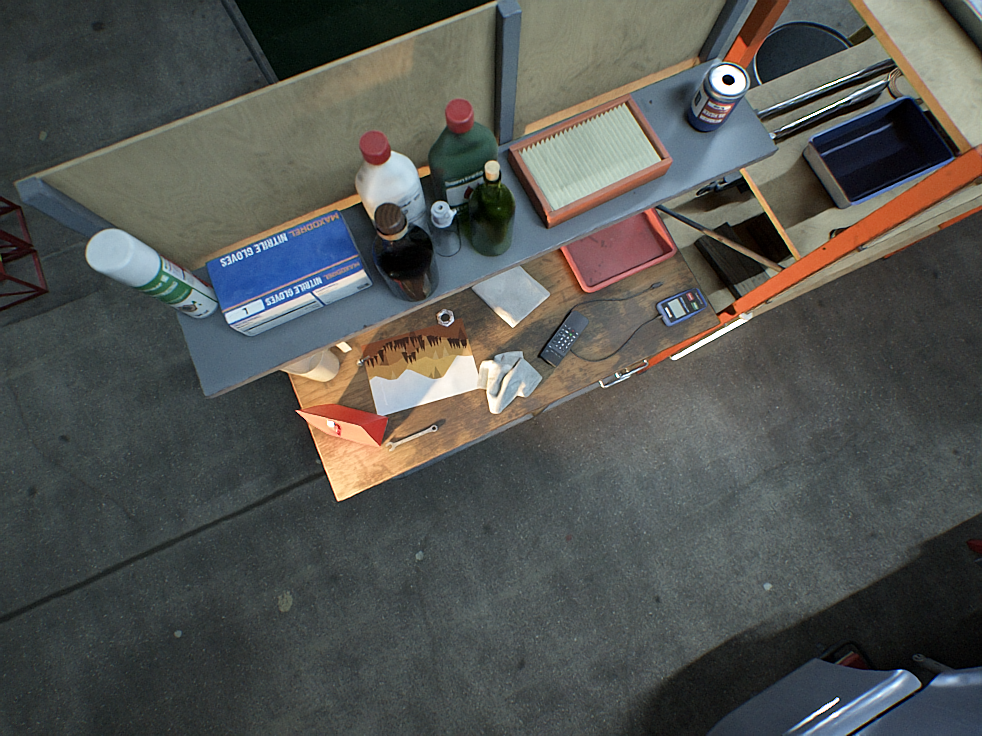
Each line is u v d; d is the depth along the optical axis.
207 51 2.492
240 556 1.995
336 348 1.251
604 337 1.260
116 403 2.121
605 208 0.830
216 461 2.073
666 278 1.295
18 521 2.019
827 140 1.103
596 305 1.278
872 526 2.032
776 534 2.024
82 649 1.921
